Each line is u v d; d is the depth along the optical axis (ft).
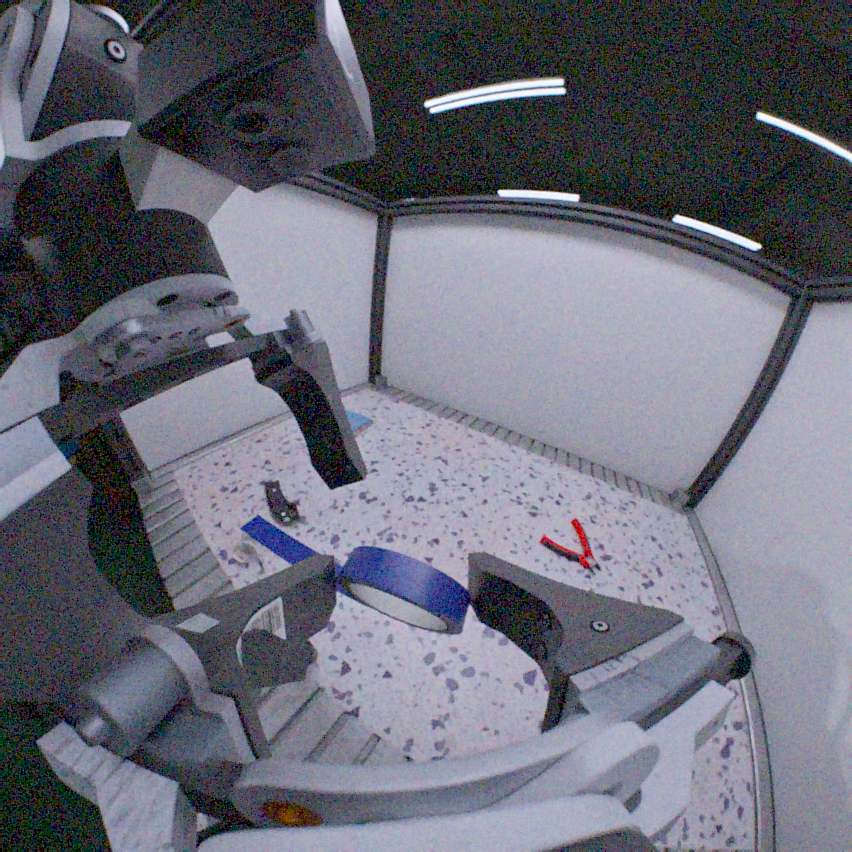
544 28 2.013
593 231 1.529
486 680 0.730
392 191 14.925
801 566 0.565
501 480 1.883
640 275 1.493
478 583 0.299
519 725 0.577
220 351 0.223
